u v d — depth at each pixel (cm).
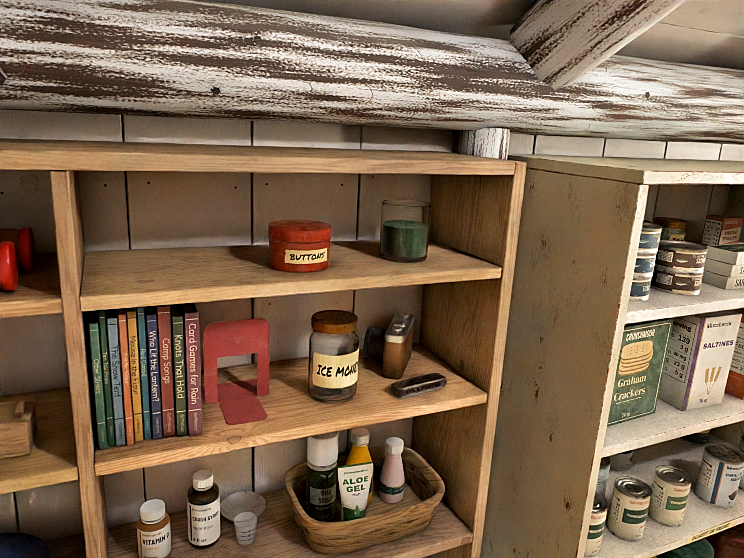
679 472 118.0
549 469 104.1
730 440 149.0
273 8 88.3
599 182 89.3
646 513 110.6
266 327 88.2
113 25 69.5
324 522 92.5
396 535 98.9
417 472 111.9
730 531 134.9
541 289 103.0
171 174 89.1
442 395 94.3
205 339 84.7
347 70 82.1
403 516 97.1
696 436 146.9
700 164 110.2
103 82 71.1
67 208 62.7
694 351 106.0
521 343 109.1
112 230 87.6
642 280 94.3
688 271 99.3
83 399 68.6
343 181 101.3
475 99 92.9
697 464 138.8
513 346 111.3
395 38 85.9
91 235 86.6
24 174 80.9
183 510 104.9
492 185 91.1
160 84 73.6
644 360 102.1
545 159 100.0
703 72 115.9
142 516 90.3
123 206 87.4
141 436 76.7
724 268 105.4
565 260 97.0
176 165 65.8
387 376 99.2
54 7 67.1
